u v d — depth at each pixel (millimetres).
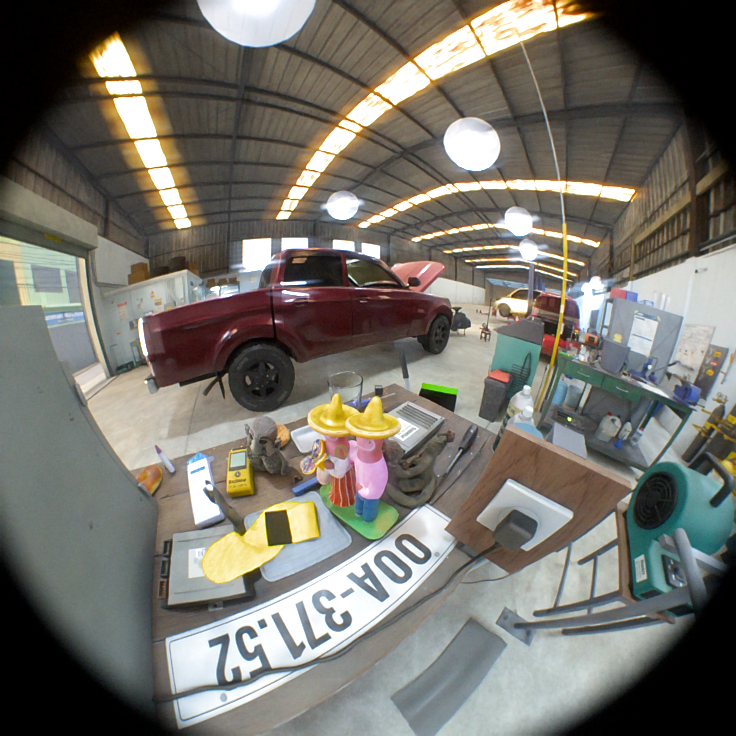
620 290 758
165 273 3590
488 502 152
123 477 121
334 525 262
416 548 215
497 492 143
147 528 116
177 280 3780
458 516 190
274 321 1859
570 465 82
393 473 314
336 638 79
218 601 84
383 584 159
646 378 562
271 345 1838
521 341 1644
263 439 316
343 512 282
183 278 3907
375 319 2536
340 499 295
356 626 97
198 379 1689
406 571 177
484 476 156
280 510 273
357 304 2300
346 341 2385
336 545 224
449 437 311
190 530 172
